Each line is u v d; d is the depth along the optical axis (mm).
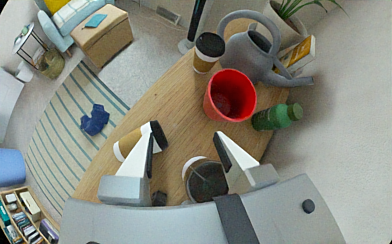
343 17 229
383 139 59
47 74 711
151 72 1123
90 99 940
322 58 325
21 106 615
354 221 50
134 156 61
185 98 316
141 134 222
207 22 1104
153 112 292
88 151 865
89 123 825
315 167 179
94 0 670
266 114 283
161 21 1255
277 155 305
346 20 208
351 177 97
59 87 853
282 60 349
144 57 1132
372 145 80
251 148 333
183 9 1093
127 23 857
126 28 895
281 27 276
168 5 1124
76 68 934
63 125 824
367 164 78
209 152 306
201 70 309
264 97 374
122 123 271
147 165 63
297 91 393
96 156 242
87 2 626
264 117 289
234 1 763
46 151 711
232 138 325
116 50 998
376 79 90
